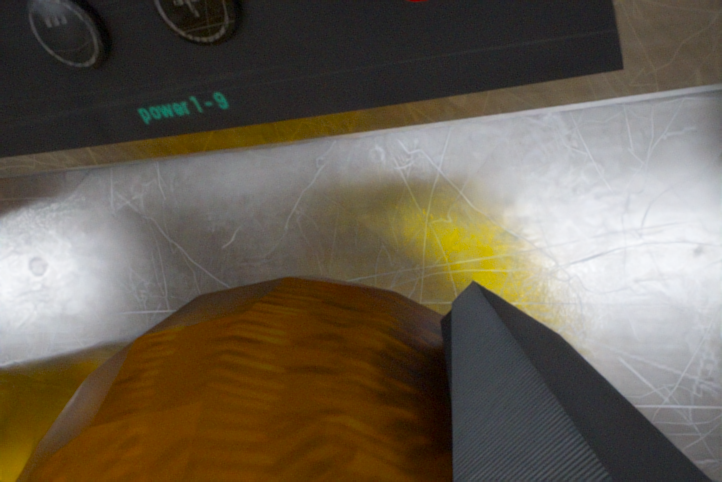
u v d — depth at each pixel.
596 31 0.168
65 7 0.212
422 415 0.061
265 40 0.200
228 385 0.061
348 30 0.189
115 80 0.229
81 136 0.252
